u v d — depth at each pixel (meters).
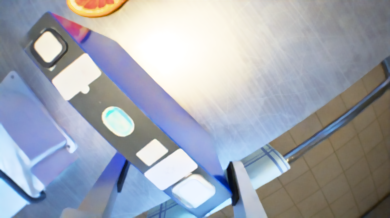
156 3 0.217
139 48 0.224
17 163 0.161
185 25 0.222
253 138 0.245
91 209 0.084
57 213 0.252
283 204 1.280
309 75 0.237
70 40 0.100
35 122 0.200
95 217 0.079
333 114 1.196
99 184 0.100
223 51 0.228
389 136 1.250
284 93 0.239
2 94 0.189
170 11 0.219
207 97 0.235
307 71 0.236
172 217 0.281
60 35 0.099
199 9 0.220
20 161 0.161
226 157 0.248
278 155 0.277
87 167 0.242
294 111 0.243
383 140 1.252
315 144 0.270
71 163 0.222
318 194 1.285
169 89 0.232
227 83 0.234
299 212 1.300
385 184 1.321
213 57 0.229
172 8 0.218
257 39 0.228
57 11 0.211
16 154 0.160
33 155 0.168
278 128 0.245
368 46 0.234
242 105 0.239
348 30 0.230
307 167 1.243
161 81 0.230
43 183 0.167
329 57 0.234
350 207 1.329
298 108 0.242
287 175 1.244
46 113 0.224
